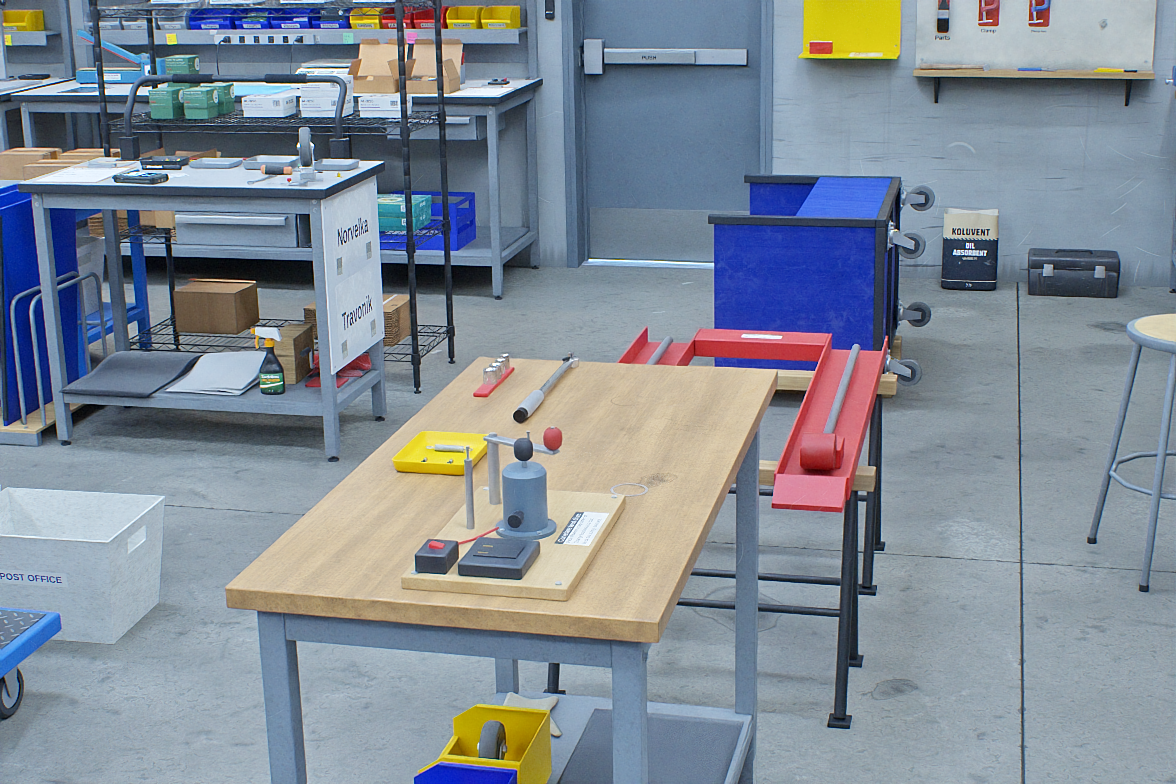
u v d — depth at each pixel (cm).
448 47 782.9
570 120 824.6
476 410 310.3
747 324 609.6
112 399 578.6
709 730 339.4
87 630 431.5
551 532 245.2
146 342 661.9
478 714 324.5
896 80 785.9
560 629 223.8
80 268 673.1
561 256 845.9
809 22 786.5
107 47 835.0
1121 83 763.8
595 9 823.7
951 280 784.0
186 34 837.1
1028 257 779.1
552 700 350.5
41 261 569.9
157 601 455.8
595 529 247.0
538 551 237.0
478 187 845.7
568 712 348.5
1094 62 762.2
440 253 786.3
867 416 409.7
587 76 833.7
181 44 859.4
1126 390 467.0
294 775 243.3
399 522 256.3
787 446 384.7
